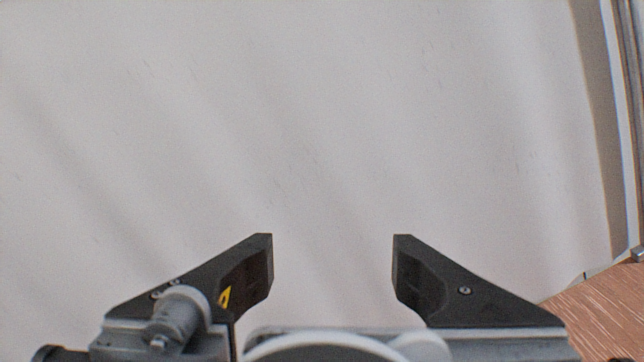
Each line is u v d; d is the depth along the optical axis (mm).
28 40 367
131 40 378
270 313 535
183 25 384
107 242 477
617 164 496
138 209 452
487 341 102
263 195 470
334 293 543
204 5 377
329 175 459
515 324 106
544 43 422
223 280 142
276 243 494
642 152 455
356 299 548
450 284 131
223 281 142
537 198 492
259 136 439
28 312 505
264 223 481
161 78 397
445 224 511
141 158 432
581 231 538
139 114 410
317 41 397
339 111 429
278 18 384
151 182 445
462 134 458
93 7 361
